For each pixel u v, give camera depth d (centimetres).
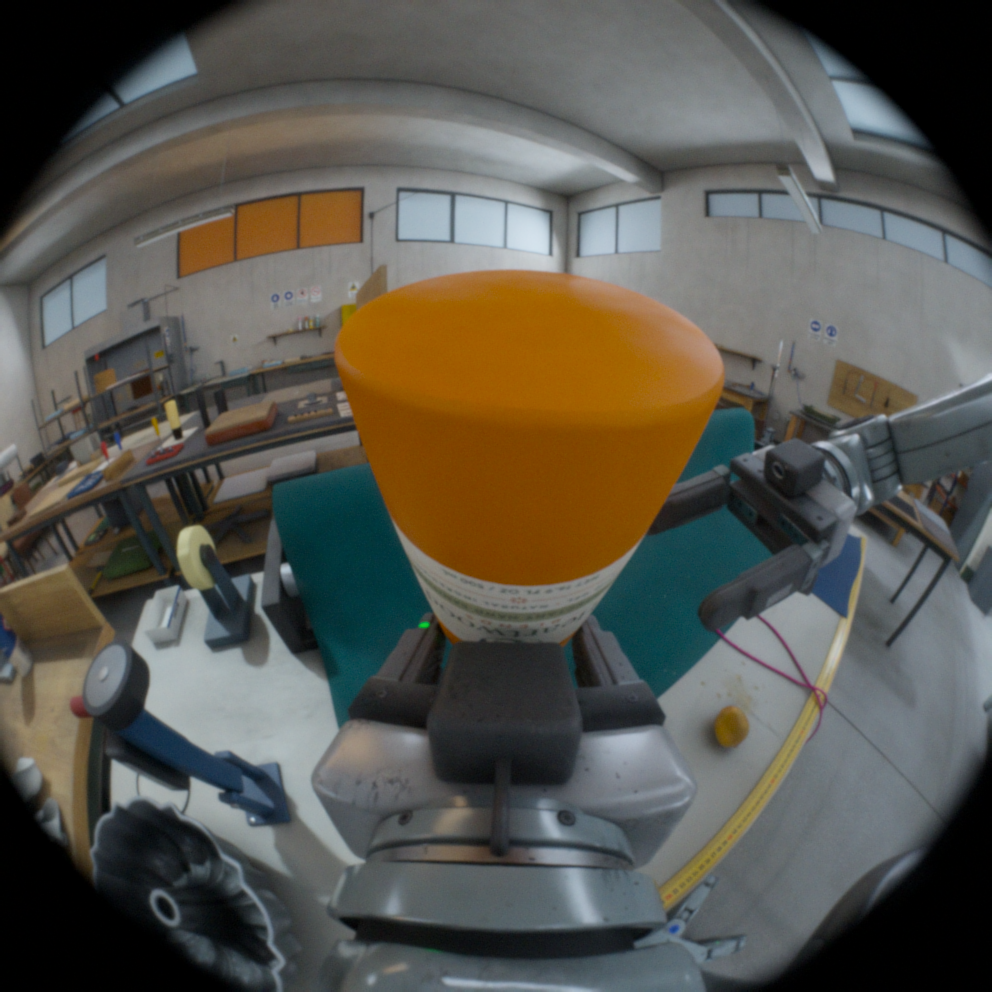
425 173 411.7
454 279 7.4
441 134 290.7
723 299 367.3
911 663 68.7
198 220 155.4
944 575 109.3
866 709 66.1
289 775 24.0
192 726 24.6
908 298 109.1
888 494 13.2
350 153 303.9
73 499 70.6
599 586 8.0
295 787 22.9
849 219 133.1
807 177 144.6
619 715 7.7
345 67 101.8
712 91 97.8
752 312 333.7
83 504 78.3
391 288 512.3
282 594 37.0
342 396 181.0
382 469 5.6
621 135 256.3
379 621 43.5
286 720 30.3
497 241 557.5
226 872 9.4
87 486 77.7
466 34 81.2
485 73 149.3
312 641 39.9
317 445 340.4
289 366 436.2
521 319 5.2
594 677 11.4
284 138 202.2
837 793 41.1
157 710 23.9
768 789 19.4
